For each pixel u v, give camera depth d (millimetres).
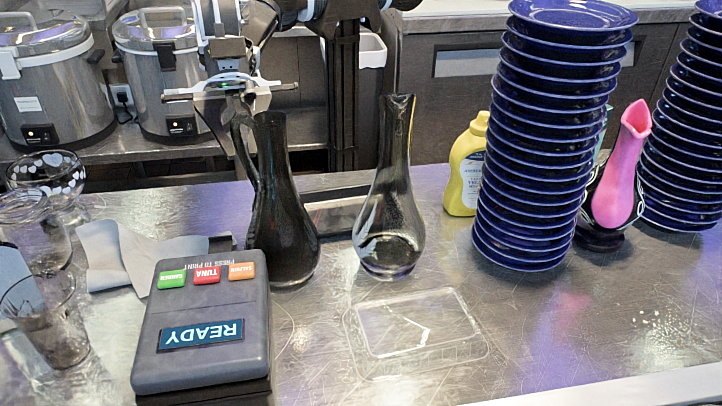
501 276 761
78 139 1773
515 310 705
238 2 654
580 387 421
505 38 627
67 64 1649
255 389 512
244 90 656
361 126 2104
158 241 815
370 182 968
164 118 1765
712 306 717
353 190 919
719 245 829
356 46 1126
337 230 811
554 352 647
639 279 760
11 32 1547
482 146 796
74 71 1676
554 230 778
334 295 723
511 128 636
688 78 786
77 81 1696
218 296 562
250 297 561
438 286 741
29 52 1555
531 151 628
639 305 717
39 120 1681
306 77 2734
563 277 761
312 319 686
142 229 840
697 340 667
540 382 611
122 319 681
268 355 509
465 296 726
